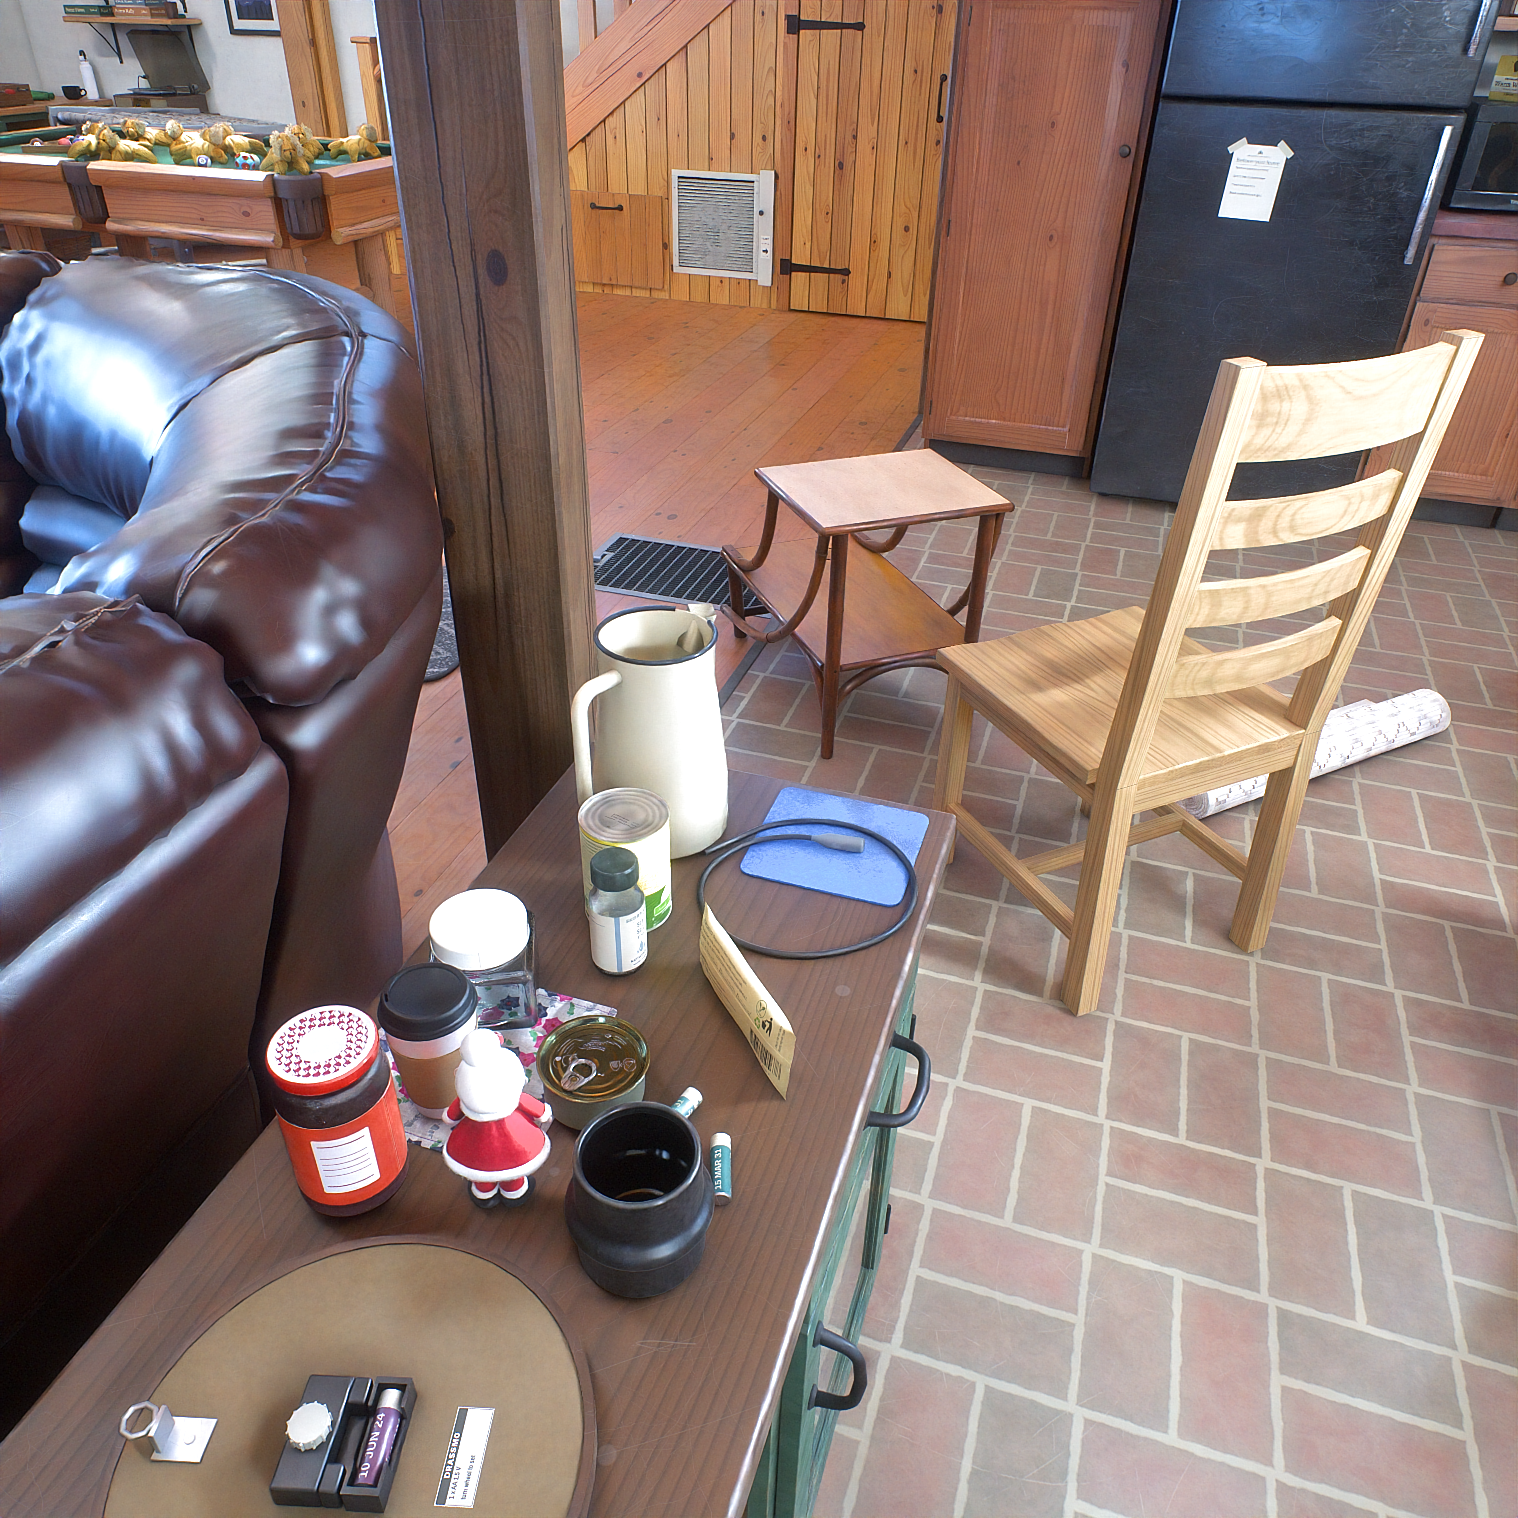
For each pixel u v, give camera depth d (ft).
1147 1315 5.005
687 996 3.091
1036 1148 5.720
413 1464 2.024
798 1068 2.891
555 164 4.259
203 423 4.644
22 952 2.552
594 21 19.154
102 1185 3.428
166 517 3.577
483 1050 2.270
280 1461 1.968
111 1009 2.924
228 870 3.171
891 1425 4.604
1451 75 10.085
